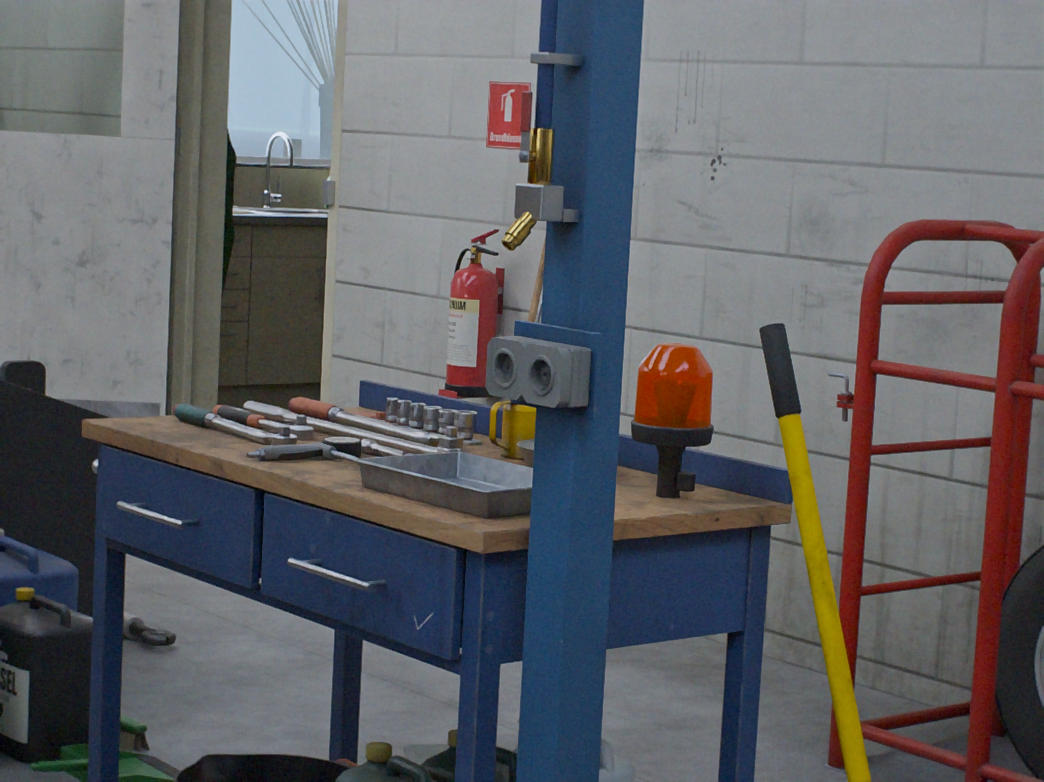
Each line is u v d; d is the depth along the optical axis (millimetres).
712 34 6174
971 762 4733
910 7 5627
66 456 5413
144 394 8420
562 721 2955
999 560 4677
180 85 8352
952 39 5527
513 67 6844
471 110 7010
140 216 8339
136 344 8395
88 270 8351
